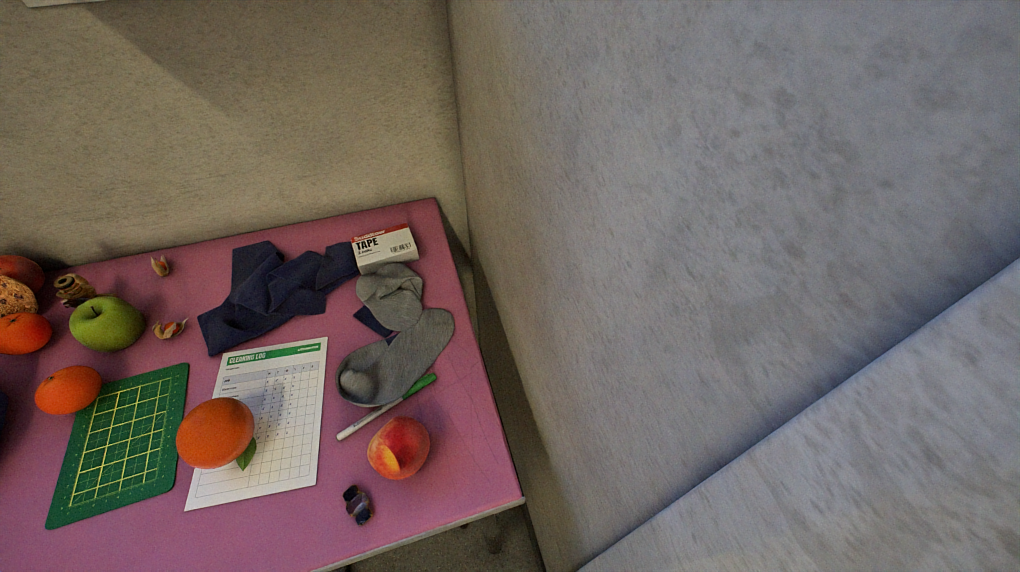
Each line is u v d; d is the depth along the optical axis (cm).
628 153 22.0
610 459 35.9
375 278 67.7
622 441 32.2
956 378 8.8
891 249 10.8
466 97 61.9
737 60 14.0
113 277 72.2
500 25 38.2
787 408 15.4
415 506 51.3
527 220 44.5
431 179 83.0
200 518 50.2
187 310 68.2
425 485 52.8
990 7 8.1
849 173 11.3
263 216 78.0
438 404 59.2
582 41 24.0
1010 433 8.1
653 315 23.3
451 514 50.8
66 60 53.1
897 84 9.8
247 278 72.0
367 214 82.4
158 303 69.0
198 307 68.6
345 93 66.1
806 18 11.5
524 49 33.5
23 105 55.2
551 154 33.0
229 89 60.9
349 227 80.2
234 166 69.4
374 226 80.4
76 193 65.2
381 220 81.5
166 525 49.7
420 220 81.6
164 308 68.4
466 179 80.9
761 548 16.4
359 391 58.5
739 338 17.0
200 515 50.4
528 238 45.7
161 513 50.5
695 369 20.5
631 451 30.9
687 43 16.1
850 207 11.5
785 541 15.0
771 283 14.8
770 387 15.9
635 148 21.2
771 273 14.7
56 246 70.5
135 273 72.8
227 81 60.1
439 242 78.1
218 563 47.5
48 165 61.2
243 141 66.9
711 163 16.3
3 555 47.7
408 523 50.2
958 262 9.5
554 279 39.8
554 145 32.0
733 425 18.6
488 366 124.3
